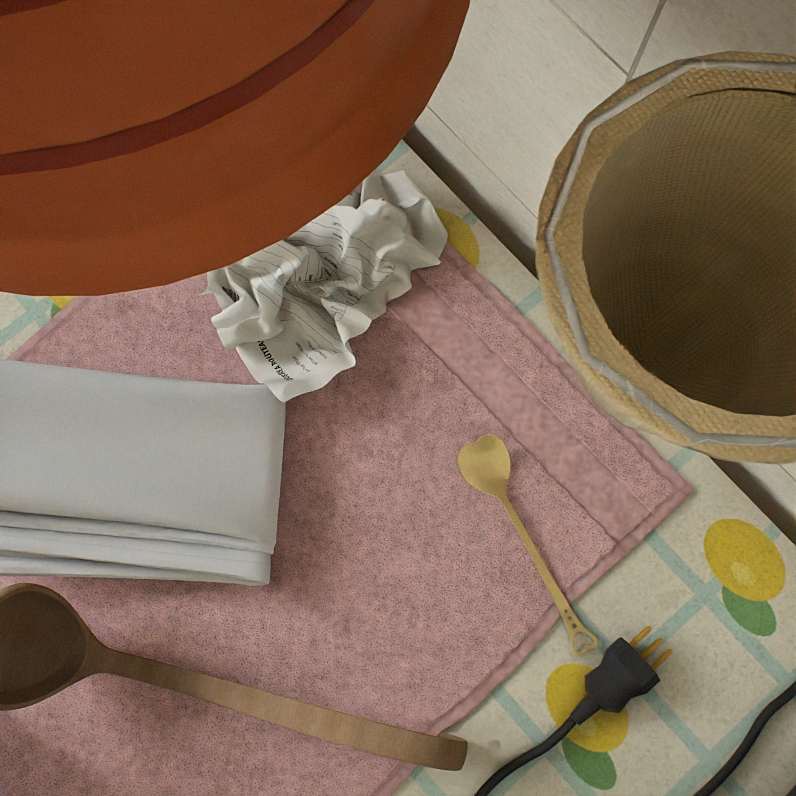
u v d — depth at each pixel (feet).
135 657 2.043
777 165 0.961
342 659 2.049
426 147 2.423
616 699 1.981
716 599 2.081
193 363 2.198
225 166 0.887
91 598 2.080
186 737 2.015
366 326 2.159
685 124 0.914
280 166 0.946
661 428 0.798
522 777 2.001
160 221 0.937
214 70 0.746
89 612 2.074
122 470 1.984
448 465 2.142
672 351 1.234
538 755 1.985
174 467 2.014
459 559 2.095
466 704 2.027
